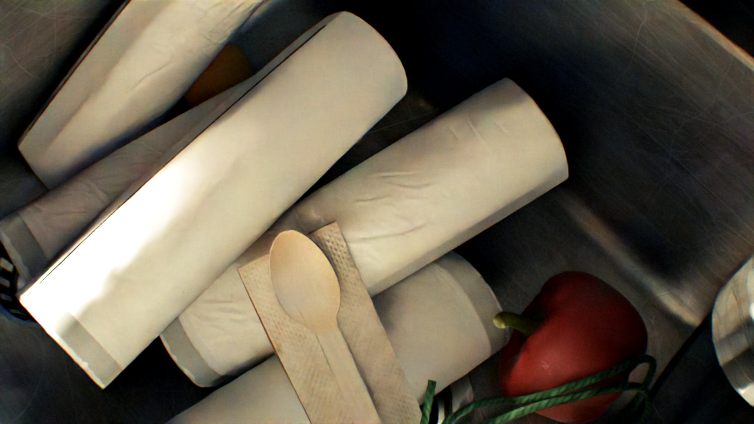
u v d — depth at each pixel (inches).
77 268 14.66
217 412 16.39
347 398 16.18
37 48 18.62
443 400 19.75
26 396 18.67
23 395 18.67
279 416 16.21
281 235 15.76
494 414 18.73
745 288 6.08
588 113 18.01
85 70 19.09
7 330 19.47
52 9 18.15
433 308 17.24
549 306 17.14
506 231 20.70
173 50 18.80
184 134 18.29
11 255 17.39
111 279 14.66
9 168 20.64
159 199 15.30
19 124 19.88
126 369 19.13
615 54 16.02
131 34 18.74
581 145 19.02
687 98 15.16
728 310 6.38
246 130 16.02
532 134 16.10
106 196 17.15
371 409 16.35
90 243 14.94
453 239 16.98
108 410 18.63
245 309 16.76
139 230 15.03
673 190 17.32
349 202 16.68
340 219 16.59
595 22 15.86
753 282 5.99
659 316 19.55
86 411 18.59
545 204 20.92
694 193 16.80
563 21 16.62
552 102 18.82
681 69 14.79
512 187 16.41
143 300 14.91
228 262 16.24
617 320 16.71
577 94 17.88
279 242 15.77
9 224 16.64
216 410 16.44
